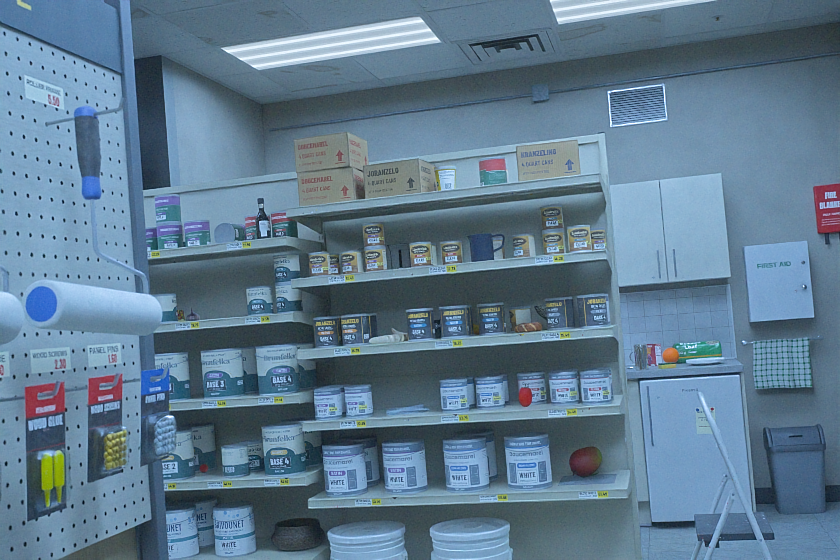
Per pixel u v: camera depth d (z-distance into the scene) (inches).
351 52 226.81
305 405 167.55
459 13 204.37
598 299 141.35
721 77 240.25
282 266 157.06
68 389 49.66
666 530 217.09
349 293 165.89
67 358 51.38
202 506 164.20
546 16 210.86
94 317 47.38
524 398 145.13
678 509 217.70
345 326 150.62
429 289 162.44
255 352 163.64
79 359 52.46
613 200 234.63
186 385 158.95
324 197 151.06
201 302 172.65
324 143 151.17
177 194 174.12
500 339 142.72
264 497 169.15
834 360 232.91
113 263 51.49
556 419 156.94
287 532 155.45
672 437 218.25
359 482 150.11
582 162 156.53
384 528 153.53
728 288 238.77
